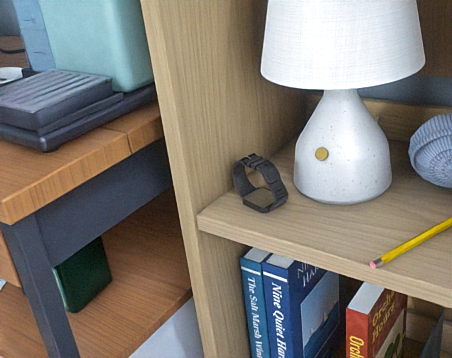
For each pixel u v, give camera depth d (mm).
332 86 479
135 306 699
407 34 480
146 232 856
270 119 679
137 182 627
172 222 873
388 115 683
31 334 675
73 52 610
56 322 534
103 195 587
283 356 702
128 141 560
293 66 492
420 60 501
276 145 704
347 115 548
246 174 657
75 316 696
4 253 513
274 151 703
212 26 549
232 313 693
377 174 559
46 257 509
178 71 519
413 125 669
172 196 951
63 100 531
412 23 484
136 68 586
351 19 459
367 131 552
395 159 646
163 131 599
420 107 654
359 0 455
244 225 556
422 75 646
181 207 587
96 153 525
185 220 593
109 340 649
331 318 775
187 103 539
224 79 583
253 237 546
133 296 718
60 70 625
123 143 552
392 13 465
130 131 558
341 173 551
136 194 629
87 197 568
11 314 714
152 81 617
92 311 700
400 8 469
